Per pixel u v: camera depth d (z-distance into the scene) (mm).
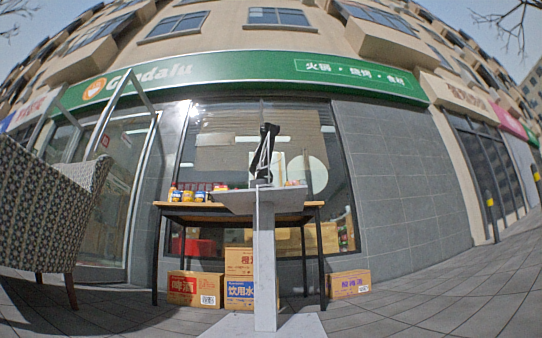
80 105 2377
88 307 574
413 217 1859
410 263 1634
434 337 323
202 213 1263
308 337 612
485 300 330
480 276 594
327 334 636
